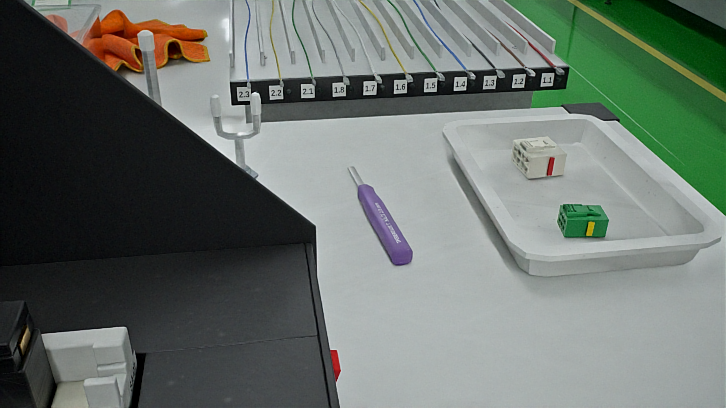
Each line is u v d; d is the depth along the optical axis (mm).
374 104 634
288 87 566
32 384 183
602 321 344
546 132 502
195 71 861
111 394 186
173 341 219
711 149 2856
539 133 501
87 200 244
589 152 496
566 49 3932
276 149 502
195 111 756
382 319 343
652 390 305
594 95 3345
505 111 566
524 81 596
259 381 205
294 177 467
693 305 356
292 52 587
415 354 322
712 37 4160
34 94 222
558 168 462
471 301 356
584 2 4807
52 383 199
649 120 3099
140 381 291
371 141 515
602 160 481
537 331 337
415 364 317
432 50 628
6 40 212
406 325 340
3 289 241
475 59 609
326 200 441
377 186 458
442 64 597
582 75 3577
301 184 459
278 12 727
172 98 787
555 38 4103
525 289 365
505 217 385
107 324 226
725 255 394
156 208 250
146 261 256
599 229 399
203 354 215
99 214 248
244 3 756
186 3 1128
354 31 674
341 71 576
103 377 185
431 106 644
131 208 249
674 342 332
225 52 924
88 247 254
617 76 3571
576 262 368
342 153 498
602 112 564
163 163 242
